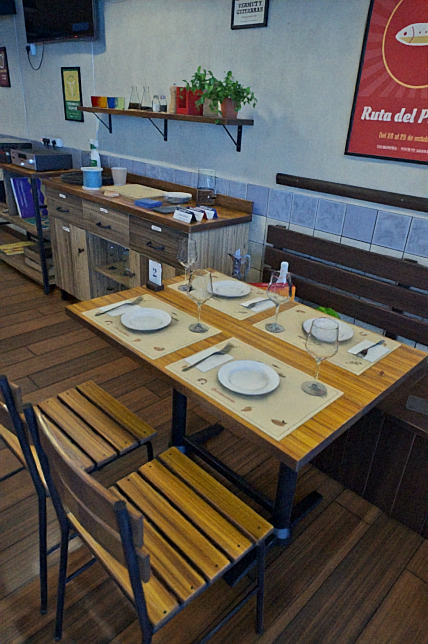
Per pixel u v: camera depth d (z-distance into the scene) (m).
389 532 1.664
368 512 1.743
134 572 0.778
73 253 3.002
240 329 1.457
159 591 0.956
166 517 1.128
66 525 1.100
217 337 1.397
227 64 2.233
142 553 0.770
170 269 2.282
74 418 1.457
